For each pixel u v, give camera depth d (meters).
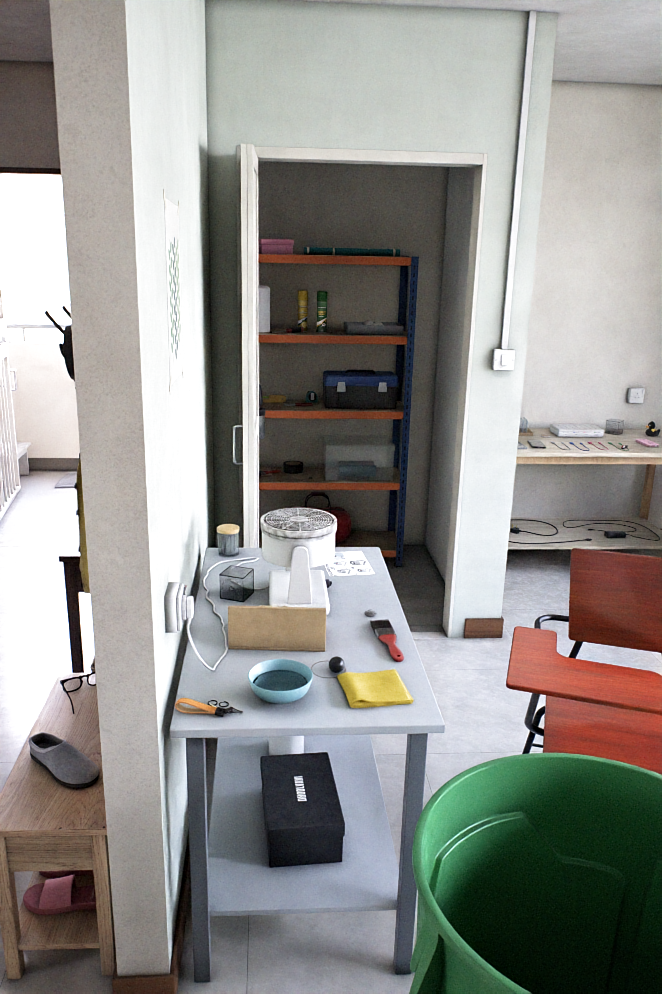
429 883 1.482
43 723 2.251
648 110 4.311
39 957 2.043
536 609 4.106
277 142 3.099
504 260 3.287
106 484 1.530
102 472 1.522
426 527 4.928
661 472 4.935
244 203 2.715
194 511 2.556
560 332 4.637
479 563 3.682
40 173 4.205
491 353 3.398
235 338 3.310
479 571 3.694
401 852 1.929
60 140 1.348
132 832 1.767
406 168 4.319
